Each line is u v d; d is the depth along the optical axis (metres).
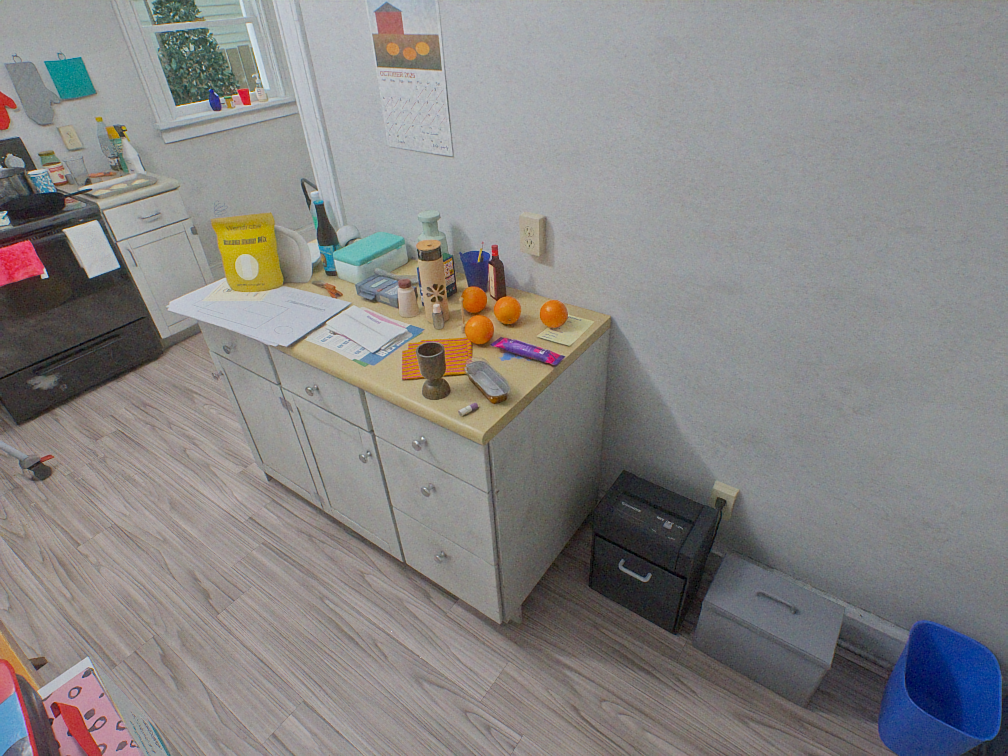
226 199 3.948
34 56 2.907
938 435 1.305
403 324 1.679
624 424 1.872
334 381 1.577
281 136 4.134
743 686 1.675
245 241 1.781
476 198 1.756
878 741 1.543
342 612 1.928
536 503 1.650
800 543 1.694
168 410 2.897
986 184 1.034
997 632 1.466
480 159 1.672
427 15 1.531
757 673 1.656
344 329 1.646
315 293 1.874
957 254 1.112
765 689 1.666
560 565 2.043
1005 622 1.439
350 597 1.973
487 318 1.542
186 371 3.186
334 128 1.971
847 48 1.052
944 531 1.413
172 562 2.126
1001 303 1.110
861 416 1.389
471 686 1.709
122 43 3.190
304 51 1.842
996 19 0.924
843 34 1.046
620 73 1.314
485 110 1.577
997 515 1.318
